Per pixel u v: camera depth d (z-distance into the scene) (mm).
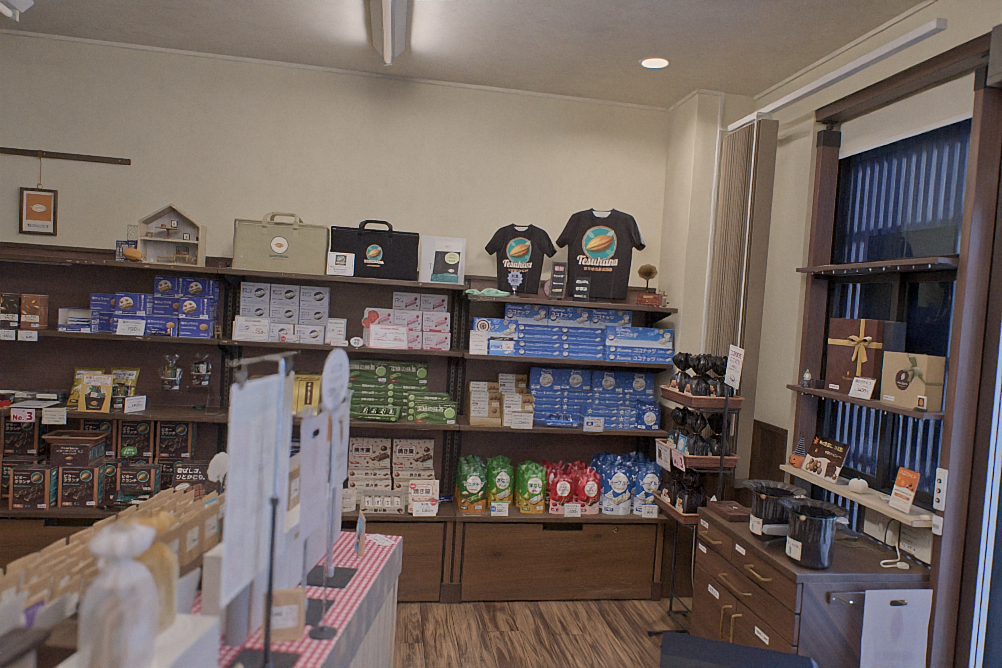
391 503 3435
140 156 3499
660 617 3463
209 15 3030
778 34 2851
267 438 1485
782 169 3364
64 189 3448
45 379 3462
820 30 2787
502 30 2990
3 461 3237
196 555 1846
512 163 3822
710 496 3718
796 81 3286
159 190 3523
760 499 2587
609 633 3255
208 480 3365
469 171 3784
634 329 3647
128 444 3431
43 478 3124
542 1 2684
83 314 3306
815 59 3093
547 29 2949
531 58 3303
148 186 3513
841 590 2305
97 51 3440
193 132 3535
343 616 1767
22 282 3421
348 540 2321
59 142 3433
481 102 3775
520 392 3789
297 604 1625
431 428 3469
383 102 3687
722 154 3637
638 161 3943
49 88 3412
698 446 3091
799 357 3183
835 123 3108
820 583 2290
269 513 1527
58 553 1774
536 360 3529
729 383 3021
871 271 2807
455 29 3012
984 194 2266
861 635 2327
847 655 2322
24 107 3398
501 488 3611
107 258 3480
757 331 3204
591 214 3746
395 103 3698
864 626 2284
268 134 3597
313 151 3640
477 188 3796
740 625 2621
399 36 3054
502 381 3793
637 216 3960
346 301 3691
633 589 3636
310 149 3637
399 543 2338
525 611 3433
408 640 3065
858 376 2693
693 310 3657
